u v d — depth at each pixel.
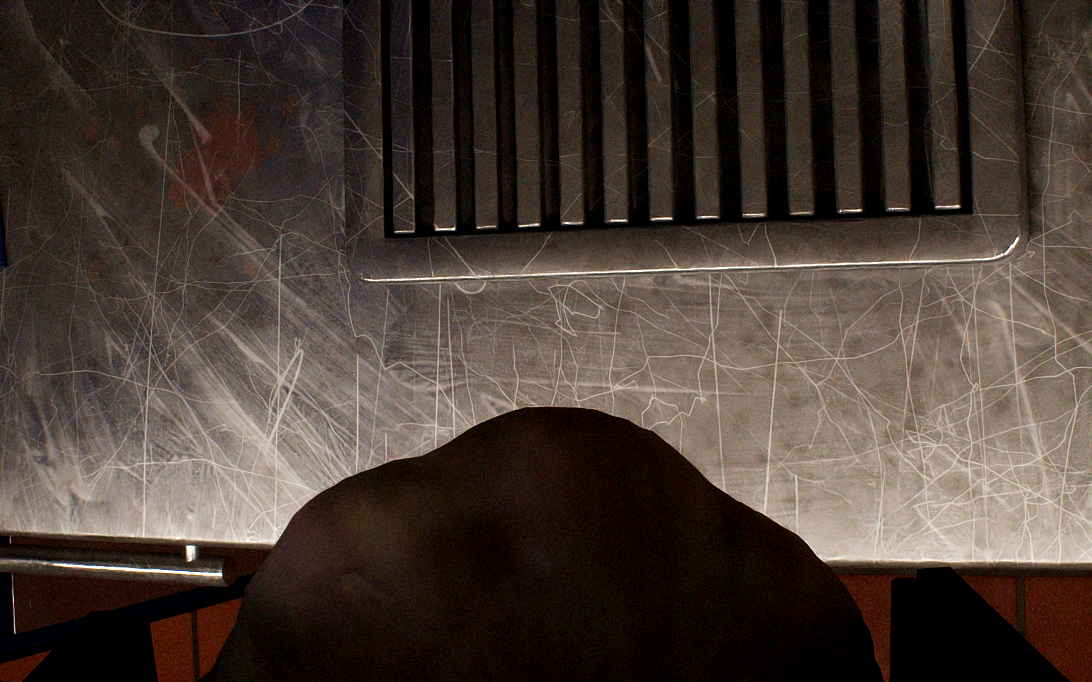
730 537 0.114
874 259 0.400
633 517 0.110
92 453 0.513
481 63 0.438
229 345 0.493
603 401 0.449
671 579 0.108
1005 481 0.410
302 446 0.484
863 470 0.423
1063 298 0.404
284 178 0.486
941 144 0.394
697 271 0.417
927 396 0.417
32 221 0.521
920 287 0.417
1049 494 0.405
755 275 0.433
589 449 0.114
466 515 0.110
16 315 0.524
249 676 0.111
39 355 0.520
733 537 0.114
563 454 0.113
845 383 0.425
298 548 0.112
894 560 0.421
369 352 0.476
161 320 0.502
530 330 0.457
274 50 0.486
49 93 0.518
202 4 0.496
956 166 0.392
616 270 0.424
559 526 0.109
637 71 0.438
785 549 0.117
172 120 0.500
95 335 0.512
